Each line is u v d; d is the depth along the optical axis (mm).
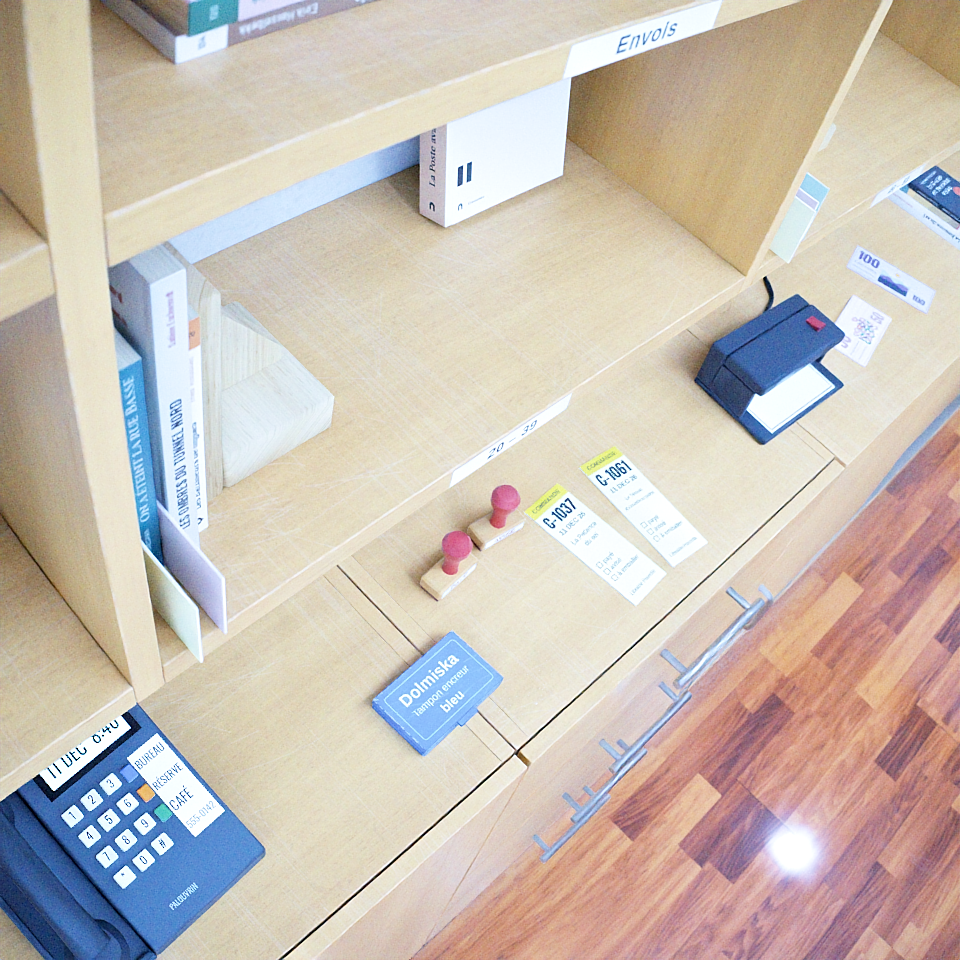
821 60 729
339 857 888
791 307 1353
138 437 494
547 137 849
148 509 543
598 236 866
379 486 667
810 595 2349
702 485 1237
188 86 361
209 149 343
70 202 296
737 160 828
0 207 305
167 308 439
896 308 1541
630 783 1980
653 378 1319
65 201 295
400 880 891
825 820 2033
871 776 2116
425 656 1002
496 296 794
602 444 1235
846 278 1550
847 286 1539
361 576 1054
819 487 1286
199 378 512
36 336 357
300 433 656
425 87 393
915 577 2460
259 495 641
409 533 1098
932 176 1733
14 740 515
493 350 760
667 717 1398
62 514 465
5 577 565
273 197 757
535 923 1781
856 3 685
